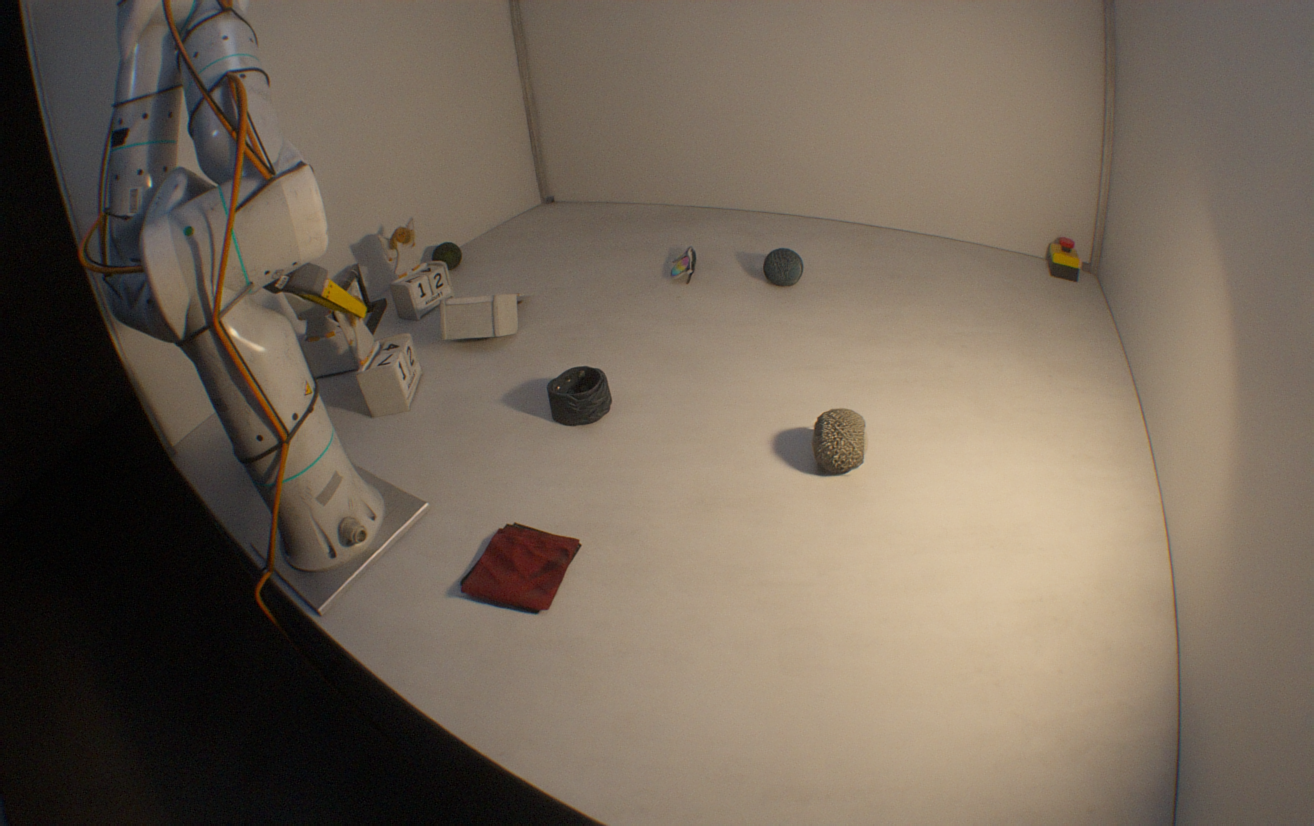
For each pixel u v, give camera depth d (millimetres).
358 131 1116
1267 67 233
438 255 1315
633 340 955
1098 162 903
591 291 1132
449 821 920
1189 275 488
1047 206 1032
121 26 353
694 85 1316
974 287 1001
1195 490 413
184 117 728
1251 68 261
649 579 566
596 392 770
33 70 401
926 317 922
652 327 984
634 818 362
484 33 1338
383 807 932
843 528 586
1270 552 240
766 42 1165
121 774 830
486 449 764
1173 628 371
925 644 453
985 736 362
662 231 1374
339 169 1104
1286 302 257
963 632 453
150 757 906
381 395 840
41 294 2011
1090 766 301
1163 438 539
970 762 347
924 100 1063
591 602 549
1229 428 355
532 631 525
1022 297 955
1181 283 516
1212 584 324
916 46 998
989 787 322
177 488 1939
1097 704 345
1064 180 975
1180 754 265
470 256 1414
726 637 499
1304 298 228
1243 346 339
